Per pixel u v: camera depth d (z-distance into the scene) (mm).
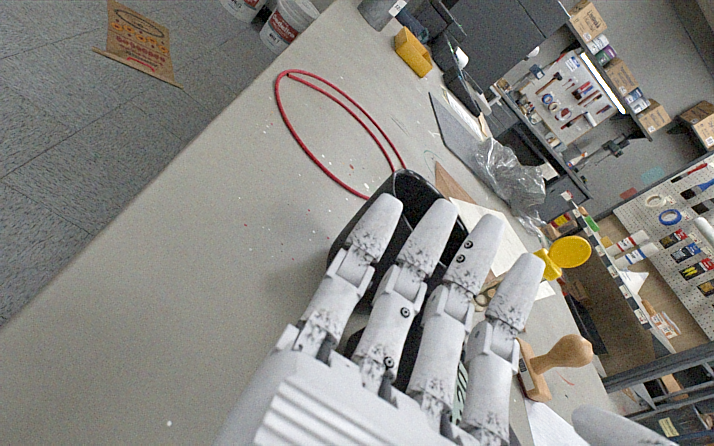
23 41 1325
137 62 1665
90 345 151
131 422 146
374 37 874
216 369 181
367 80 635
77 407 138
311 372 86
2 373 129
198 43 2109
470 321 137
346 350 238
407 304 129
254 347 202
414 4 1649
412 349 185
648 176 5529
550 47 4651
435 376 116
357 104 522
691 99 4849
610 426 103
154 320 174
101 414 141
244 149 294
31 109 1203
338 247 262
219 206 242
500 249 608
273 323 220
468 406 121
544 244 2760
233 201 253
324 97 464
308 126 391
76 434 134
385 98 650
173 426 155
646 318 1930
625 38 4516
